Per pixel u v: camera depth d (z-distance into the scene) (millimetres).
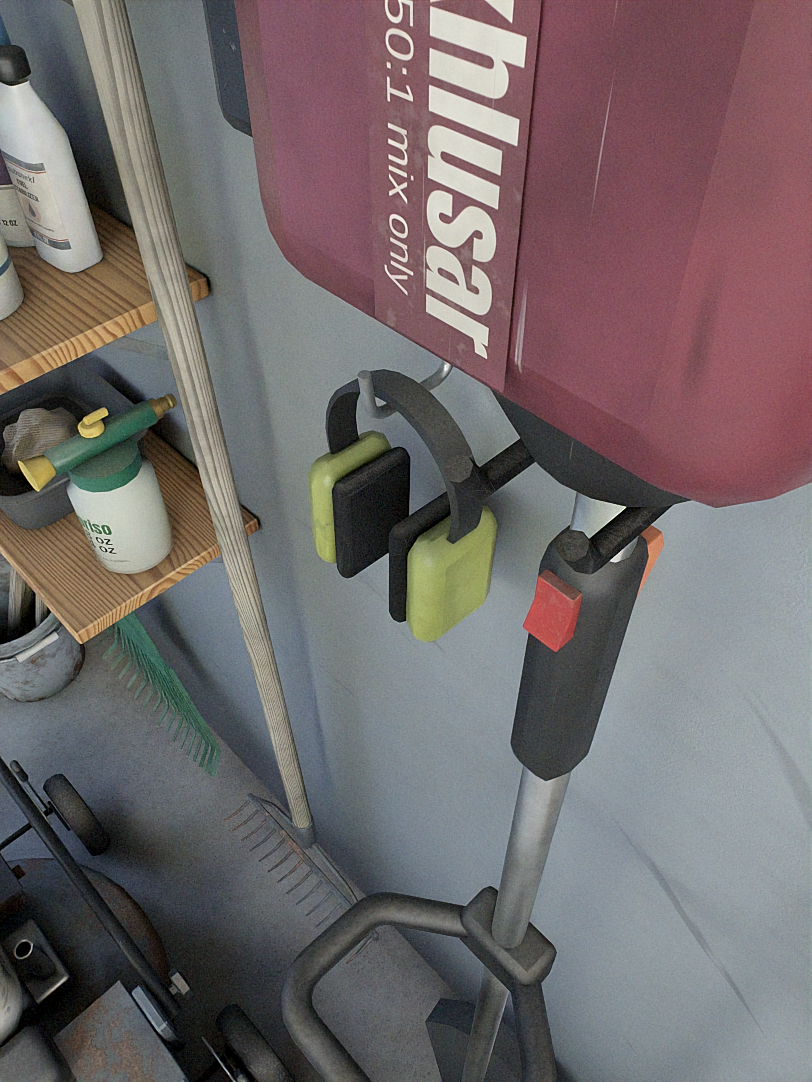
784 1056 753
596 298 152
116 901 1524
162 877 1696
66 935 1458
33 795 1814
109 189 816
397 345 607
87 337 708
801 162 117
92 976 1414
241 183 643
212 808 1790
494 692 788
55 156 697
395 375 542
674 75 121
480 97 146
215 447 795
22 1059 1191
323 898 1510
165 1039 1298
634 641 589
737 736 562
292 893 1673
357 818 1398
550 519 585
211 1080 1466
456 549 558
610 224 141
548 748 414
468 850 1078
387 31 154
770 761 551
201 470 817
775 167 119
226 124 616
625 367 155
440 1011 1359
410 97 158
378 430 689
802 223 122
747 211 125
